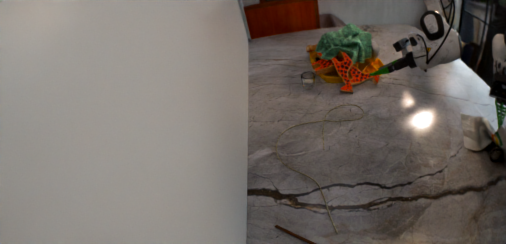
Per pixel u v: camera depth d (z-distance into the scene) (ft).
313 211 1.525
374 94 2.306
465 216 0.929
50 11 0.243
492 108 1.442
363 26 3.939
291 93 2.698
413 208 1.232
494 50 1.048
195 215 0.763
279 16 4.699
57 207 0.239
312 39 3.826
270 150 2.100
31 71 0.219
